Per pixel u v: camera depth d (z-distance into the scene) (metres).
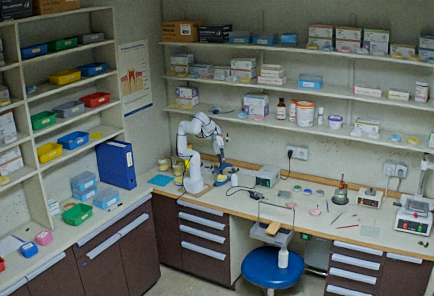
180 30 2.859
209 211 2.728
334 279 2.425
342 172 2.817
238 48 2.923
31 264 1.933
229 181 3.024
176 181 2.986
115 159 2.678
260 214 2.571
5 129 2.001
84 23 2.493
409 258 2.070
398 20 2.269
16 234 2.195
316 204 2.650
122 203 2.555
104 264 2.461
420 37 2.130
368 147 2.654
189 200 2.803
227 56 2.992
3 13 1.775
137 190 2.718
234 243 2.862
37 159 2.094
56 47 2.130
